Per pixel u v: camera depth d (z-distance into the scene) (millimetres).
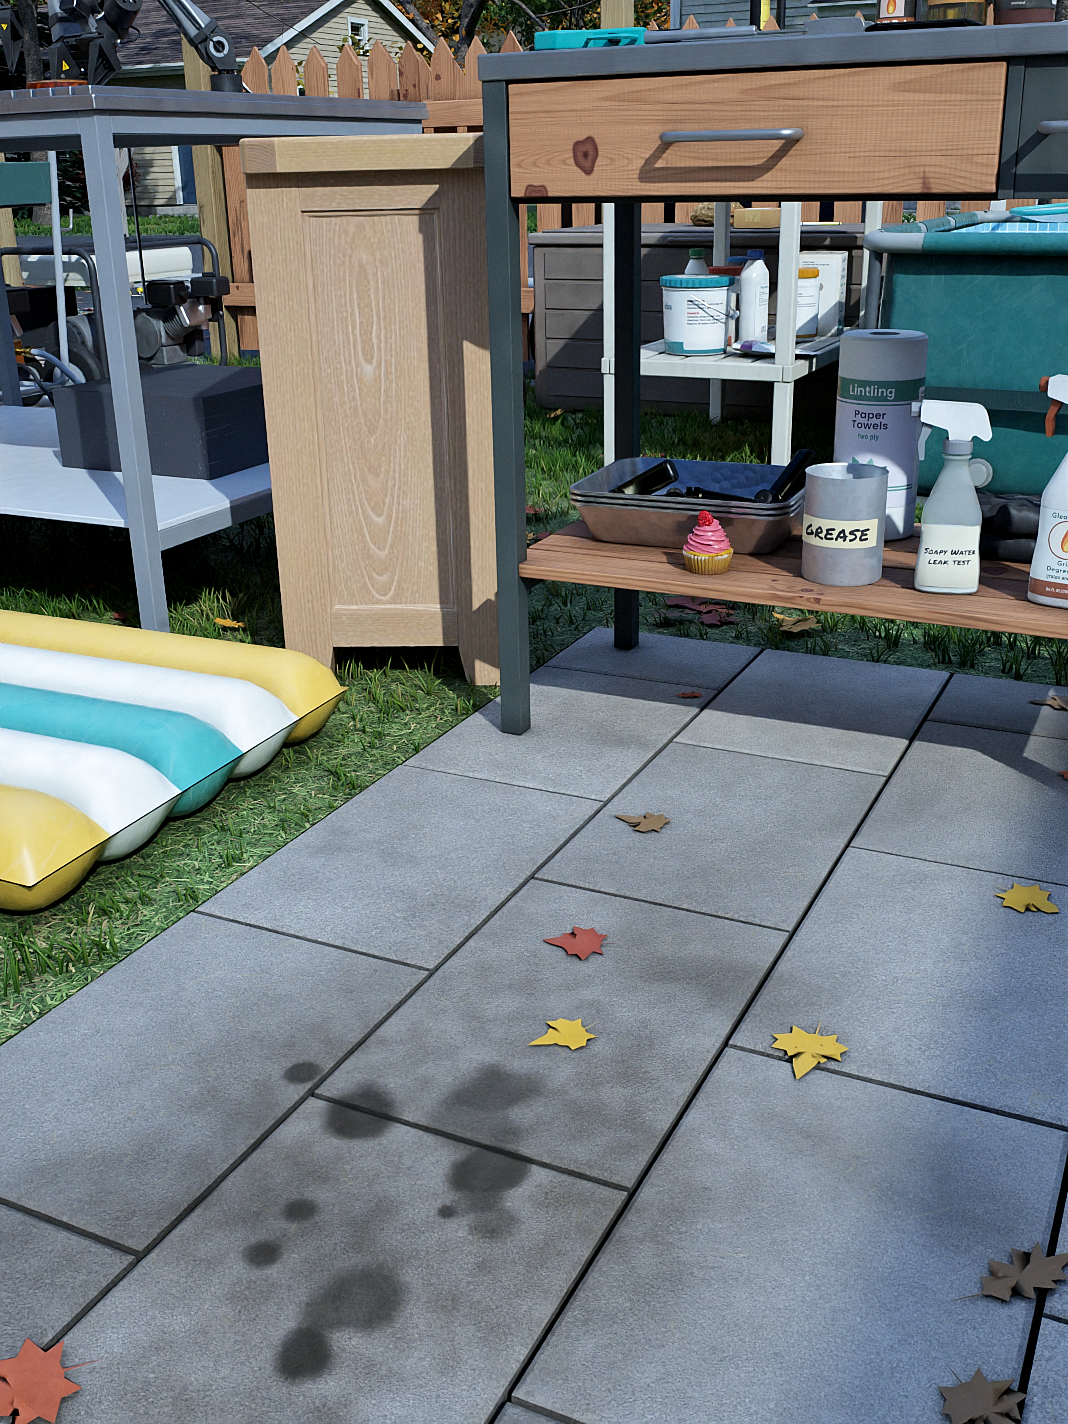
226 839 1715
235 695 1822
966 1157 1137
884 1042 1287
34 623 2102
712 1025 1318
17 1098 1235
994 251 3035
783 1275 1021
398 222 1969
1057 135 1459
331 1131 1186
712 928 1485
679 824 1721
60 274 4394
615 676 2222
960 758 1893
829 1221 1072
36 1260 1049
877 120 1525
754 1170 1129
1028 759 1884
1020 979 1380
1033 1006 1335
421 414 2065
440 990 1385
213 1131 1187
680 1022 1324
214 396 2543
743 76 1571
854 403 1930
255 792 1843
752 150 1593
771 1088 1228
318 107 2457
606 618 2464
